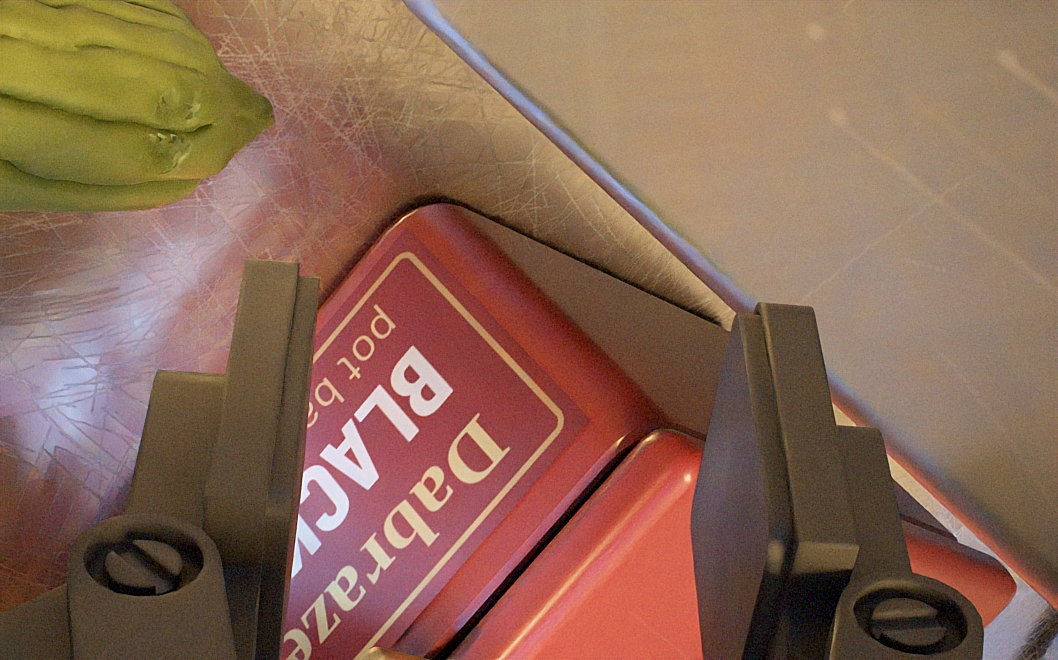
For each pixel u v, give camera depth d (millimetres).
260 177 328
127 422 345
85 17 263
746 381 216
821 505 199
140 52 269
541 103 291
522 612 304
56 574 358
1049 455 234
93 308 327
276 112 322
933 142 255
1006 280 244
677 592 311
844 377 251
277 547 196
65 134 261
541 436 312
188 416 212
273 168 328
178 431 210
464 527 316
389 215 345
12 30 254
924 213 252
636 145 279
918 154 256
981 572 353
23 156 260
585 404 310
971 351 243
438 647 313
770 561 197
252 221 332
